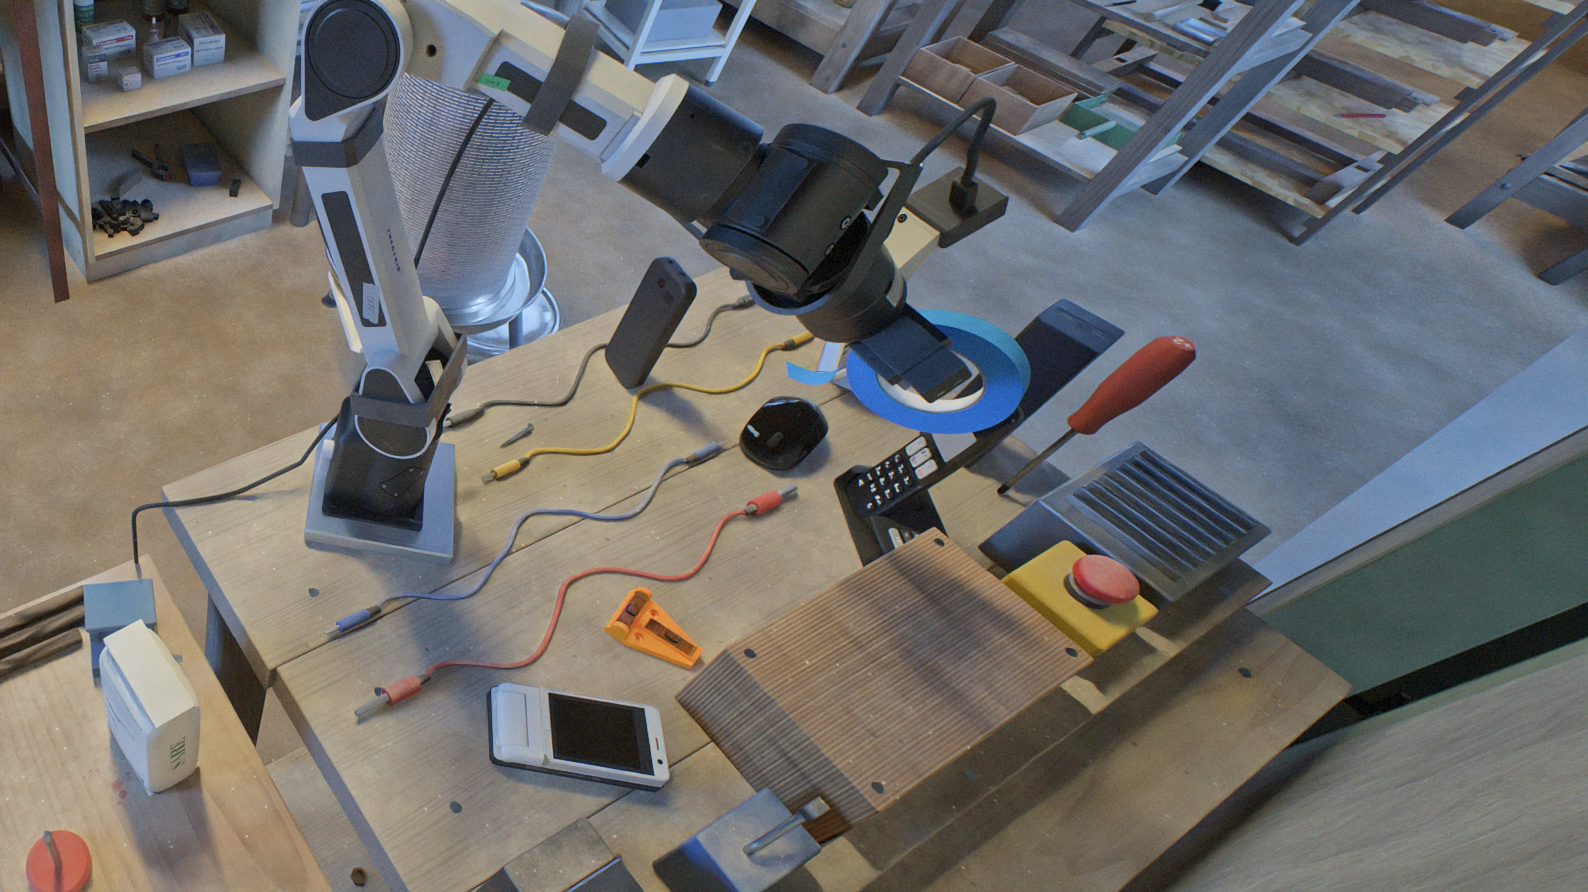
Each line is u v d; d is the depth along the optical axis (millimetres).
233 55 2151
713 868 560
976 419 596
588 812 641
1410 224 2619
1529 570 1229
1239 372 2203
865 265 485
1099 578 659
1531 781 484
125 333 2183
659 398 901
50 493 1873
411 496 765
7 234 2412
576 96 469
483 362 927
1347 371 2216
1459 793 521
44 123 1870
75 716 780
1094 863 629
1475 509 1254
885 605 657
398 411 660
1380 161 2352
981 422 595
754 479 839
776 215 452
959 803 613
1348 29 2331
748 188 460
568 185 2627
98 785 743
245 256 2381
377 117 572
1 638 825
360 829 654
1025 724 650
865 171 445
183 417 2016
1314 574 1578
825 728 596
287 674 702
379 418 675
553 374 919
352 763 659
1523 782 488
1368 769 634
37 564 1764
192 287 2297
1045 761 674
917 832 600
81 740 767
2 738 766
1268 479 1988
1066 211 2541
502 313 1794
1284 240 2552
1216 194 2690
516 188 1562
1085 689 669
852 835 597
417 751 666
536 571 768
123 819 727
